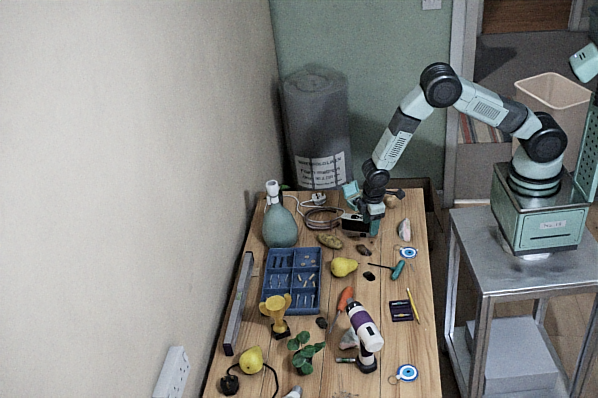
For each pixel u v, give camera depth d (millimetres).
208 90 1779
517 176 1743
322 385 1587
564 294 1774
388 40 2771
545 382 2156
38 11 920
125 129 1216
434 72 1549
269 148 2666
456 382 2415
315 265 1959
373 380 1584
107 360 1122
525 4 5753
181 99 1547
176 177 1501
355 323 1519
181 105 1546
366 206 1813
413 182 3160
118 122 1185
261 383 1612
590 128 1601
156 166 1374
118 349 1168
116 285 1164
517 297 1770
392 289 1846
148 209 1324
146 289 1306
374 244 2024
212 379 1638
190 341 1584
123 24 1215
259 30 2500
